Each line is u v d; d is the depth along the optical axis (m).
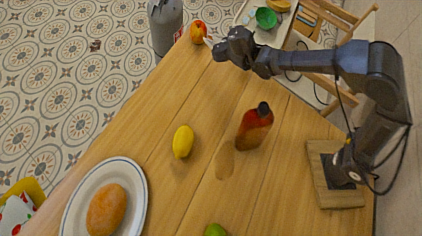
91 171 0.564
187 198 0.576
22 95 1.338
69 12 1.748
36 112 1.296
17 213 0.663
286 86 1.032
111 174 0.573
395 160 0.661
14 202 0.672
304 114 0.764
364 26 0.961
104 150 0.610
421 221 0.503
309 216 0.594
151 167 0.603
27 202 0.706
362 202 0.617
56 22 1.676
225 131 0.689
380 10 1.263
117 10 1.834
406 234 0.526
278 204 0.599
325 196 0.612
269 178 0.632
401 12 1.007
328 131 0.741
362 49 0.428
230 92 0.769
